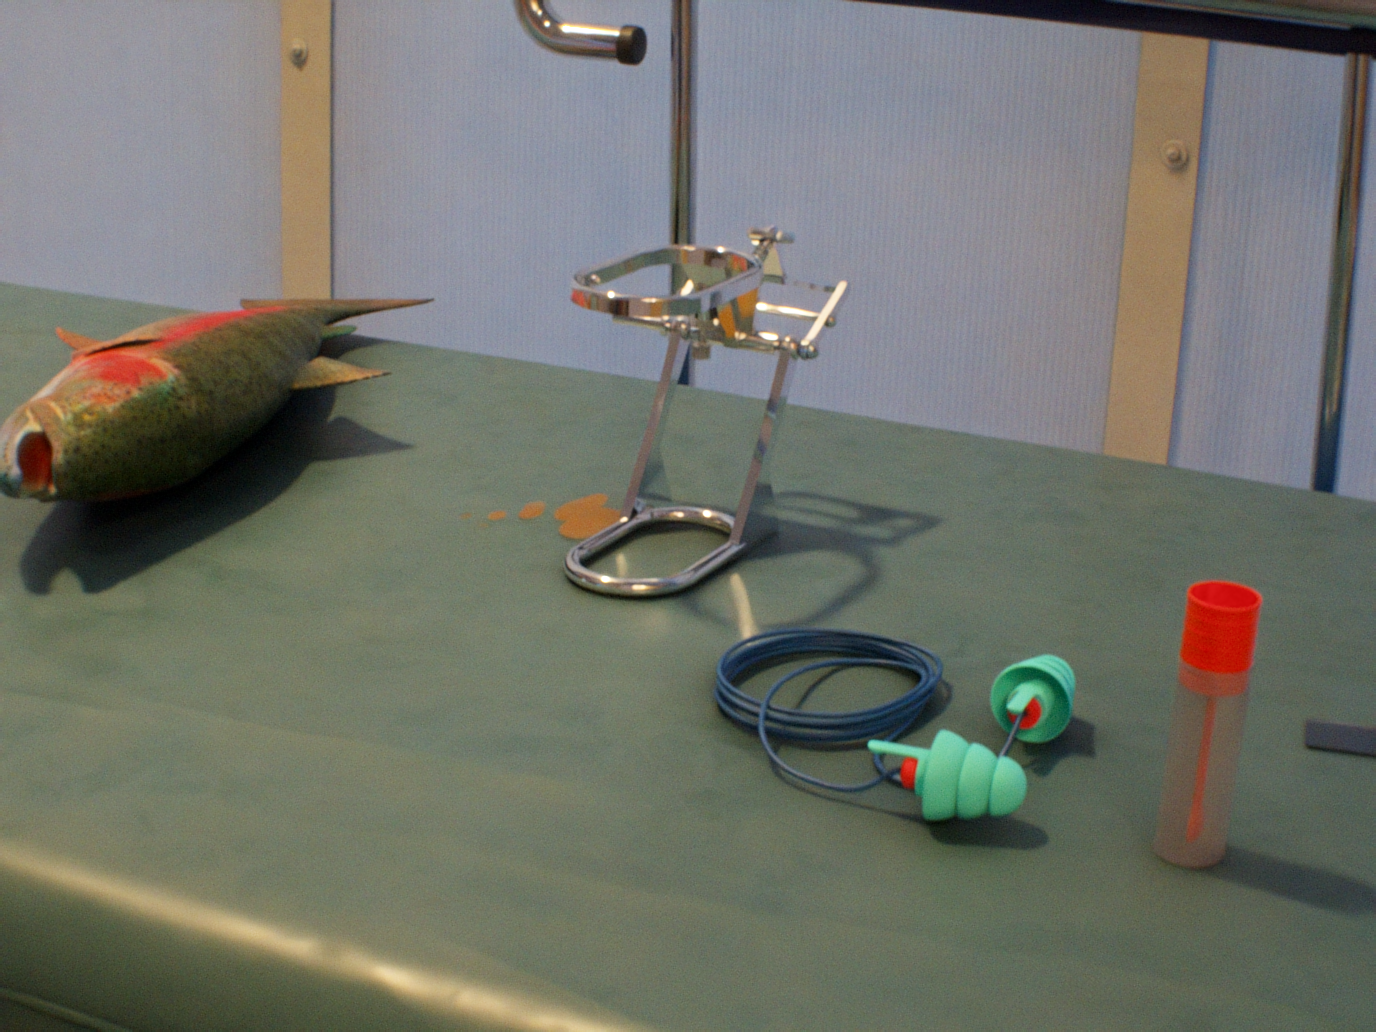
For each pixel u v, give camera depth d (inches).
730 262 38.06
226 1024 25.73
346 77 58.42
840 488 42.18
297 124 59.36
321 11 58.01
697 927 26.62
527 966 25.64
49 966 26.65
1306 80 48.53
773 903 27.26
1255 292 50.50
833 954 26.13
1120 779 30.81
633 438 44.54
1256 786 30.70
